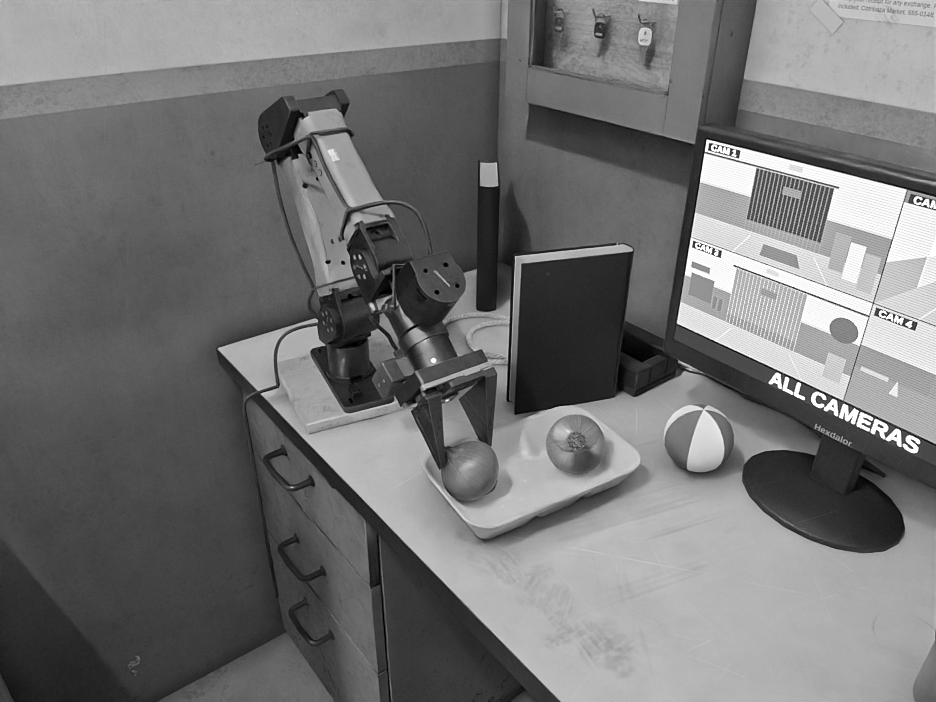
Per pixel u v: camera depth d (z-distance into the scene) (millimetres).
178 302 1168
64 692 1321
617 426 1041
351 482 928
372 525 898
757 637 727
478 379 880
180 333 1191
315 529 1185
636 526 865
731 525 868
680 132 1004
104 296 1091
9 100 918
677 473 951
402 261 898
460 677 1317
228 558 1439
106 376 1141
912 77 836
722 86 979
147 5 974
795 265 818
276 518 1354
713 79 961
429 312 835
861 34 865
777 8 936
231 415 1314
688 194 906
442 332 881
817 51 913
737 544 840
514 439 968
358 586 1102
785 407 886
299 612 1431
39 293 1032
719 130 847
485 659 1347
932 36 807
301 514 1221
